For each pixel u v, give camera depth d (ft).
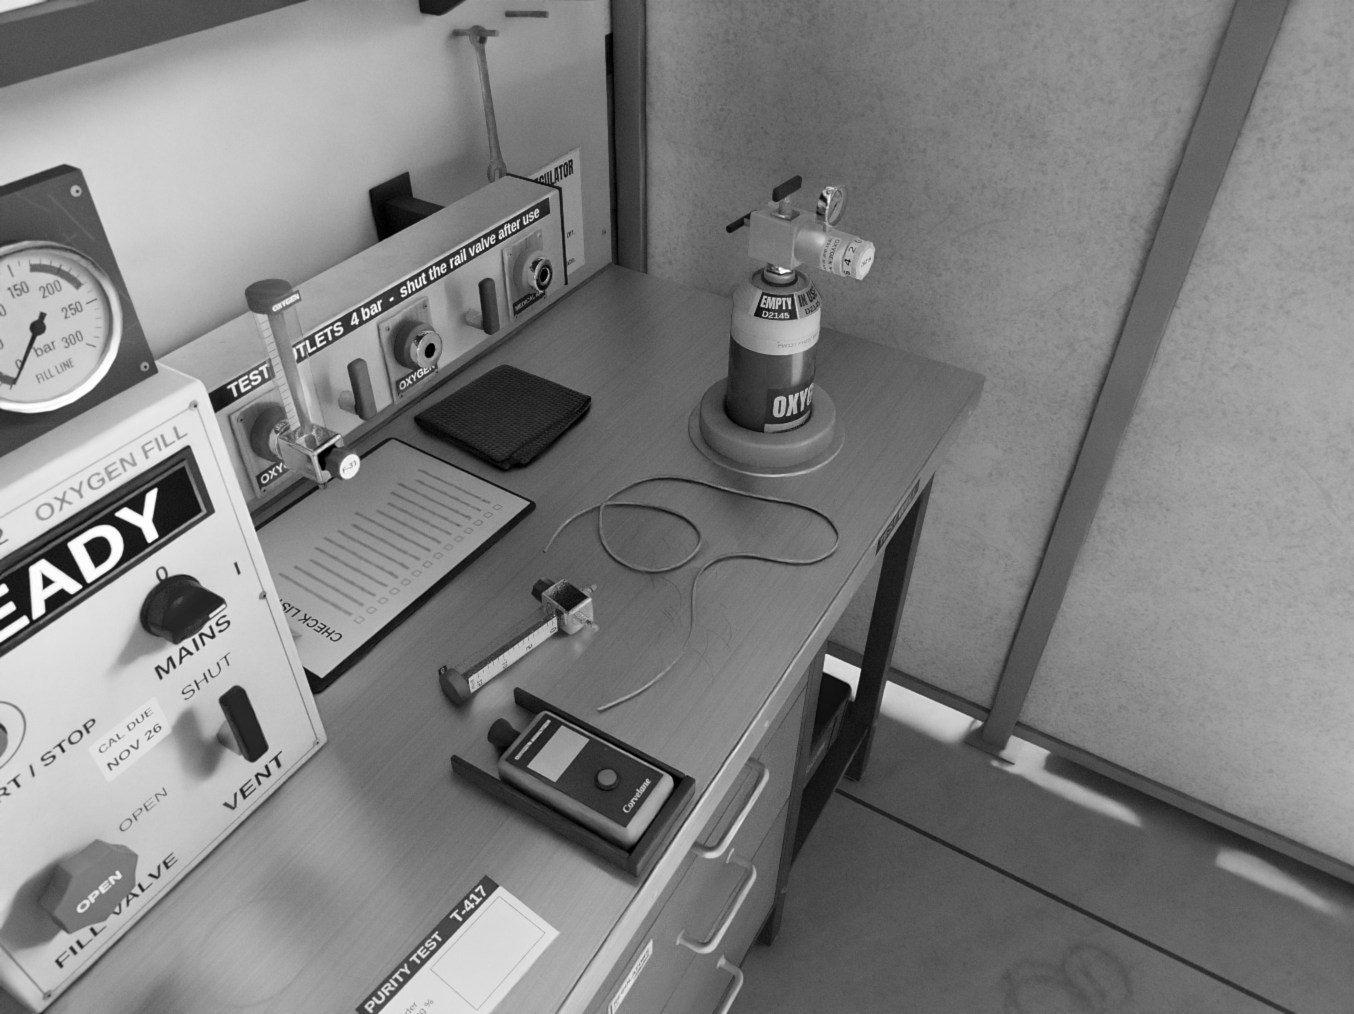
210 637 2.287
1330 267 3.950
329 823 2.619
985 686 6.205
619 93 5.138
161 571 2.104
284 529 3.472
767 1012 5.121
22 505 1.786
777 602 3.258
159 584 2.102
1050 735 6.150
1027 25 4.031
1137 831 5.950
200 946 2.366
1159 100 3.936
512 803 2.651
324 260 3.429
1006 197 4.458
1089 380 4.735
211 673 2.328
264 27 2.929
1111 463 4.857
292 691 2.602
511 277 3.269
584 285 4.881
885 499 3.668
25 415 1.837
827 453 3.859
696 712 2.913
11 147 2.449
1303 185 3.843
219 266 3.076
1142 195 4.161
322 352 2.682
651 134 5.237
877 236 4.890
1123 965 5.334
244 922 2.412
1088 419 4.849
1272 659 5.056
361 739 2.823
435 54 3.543
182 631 2.084
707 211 5.322
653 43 4.939
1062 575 5.375
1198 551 4.935
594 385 4.214
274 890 2.475
